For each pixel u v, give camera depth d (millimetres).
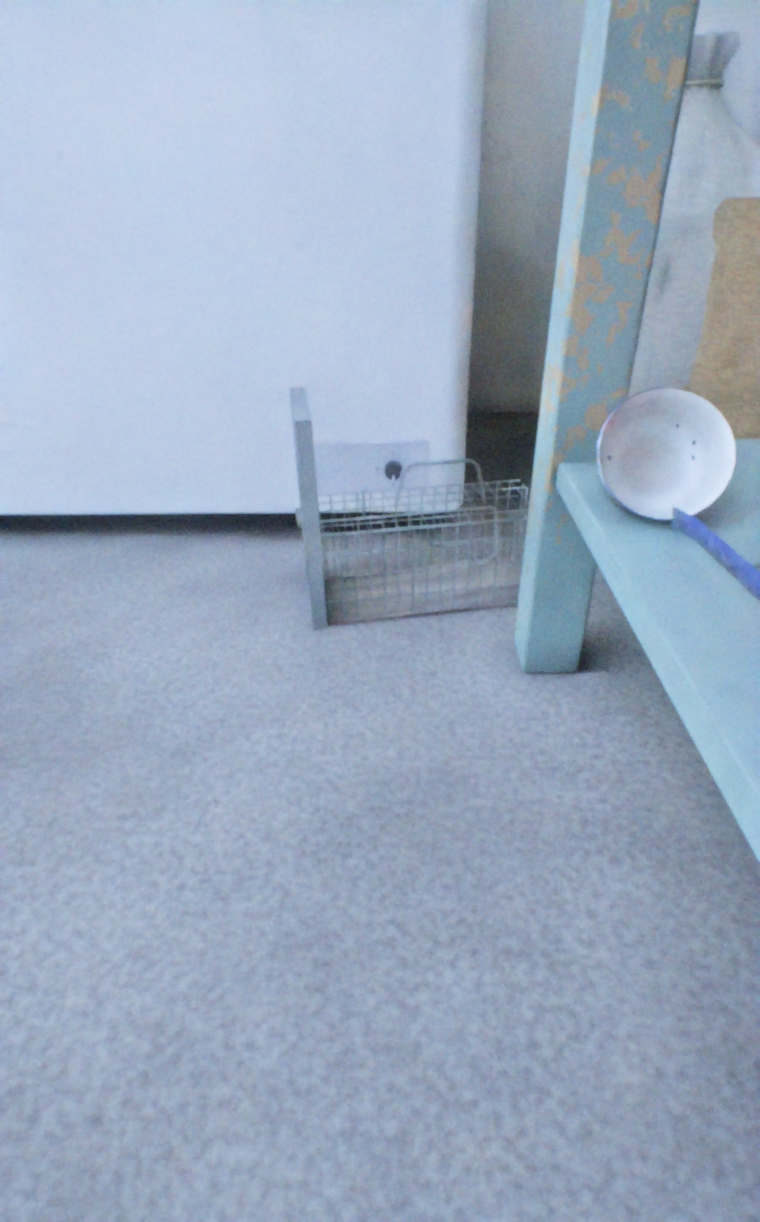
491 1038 368
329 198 679
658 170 421
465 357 772
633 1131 331
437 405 793
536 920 427
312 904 438
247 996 389
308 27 607
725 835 482
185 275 718
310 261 710
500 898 441
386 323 743
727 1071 353
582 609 602
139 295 729
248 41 612
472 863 464
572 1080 350
